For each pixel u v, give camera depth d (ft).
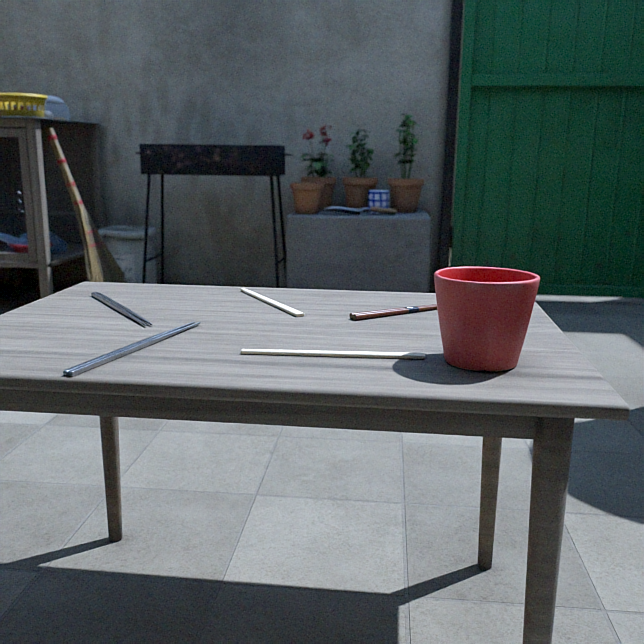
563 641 3.260
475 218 10.761
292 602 3.517
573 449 5.392
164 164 9.772
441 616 3.425
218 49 10.589
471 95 10.355
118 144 11.069
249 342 2.670
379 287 9.798
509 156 10.497
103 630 3.298
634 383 6.981
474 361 2.323
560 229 10.677
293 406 2.313
